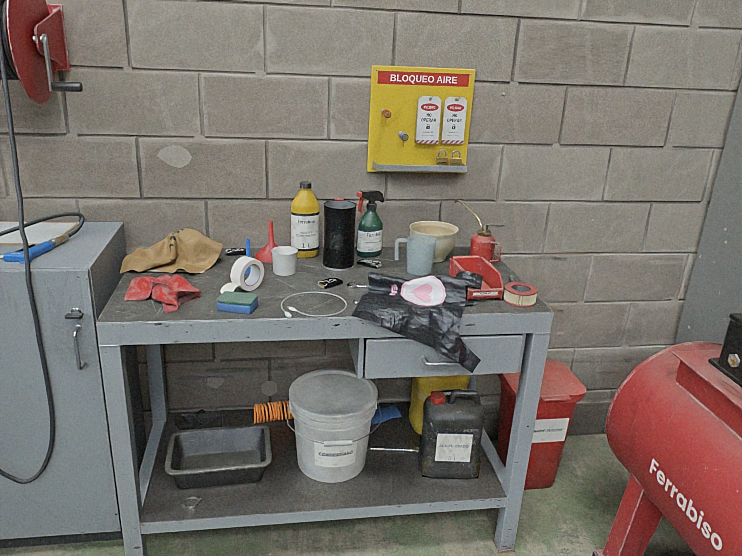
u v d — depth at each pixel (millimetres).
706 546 1527
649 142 2204
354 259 2041
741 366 1593
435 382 2143
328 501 1892
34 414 1741
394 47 1962
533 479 2292
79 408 1754
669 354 1874
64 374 1710
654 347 2535
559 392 2131
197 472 1865
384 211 2149
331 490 1938
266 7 1861
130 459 1690
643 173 2243
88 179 1964
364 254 2056
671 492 1648
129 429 1661
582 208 2258
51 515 1870
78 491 1853
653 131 2190
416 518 2150
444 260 2063
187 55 1875
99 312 1715
